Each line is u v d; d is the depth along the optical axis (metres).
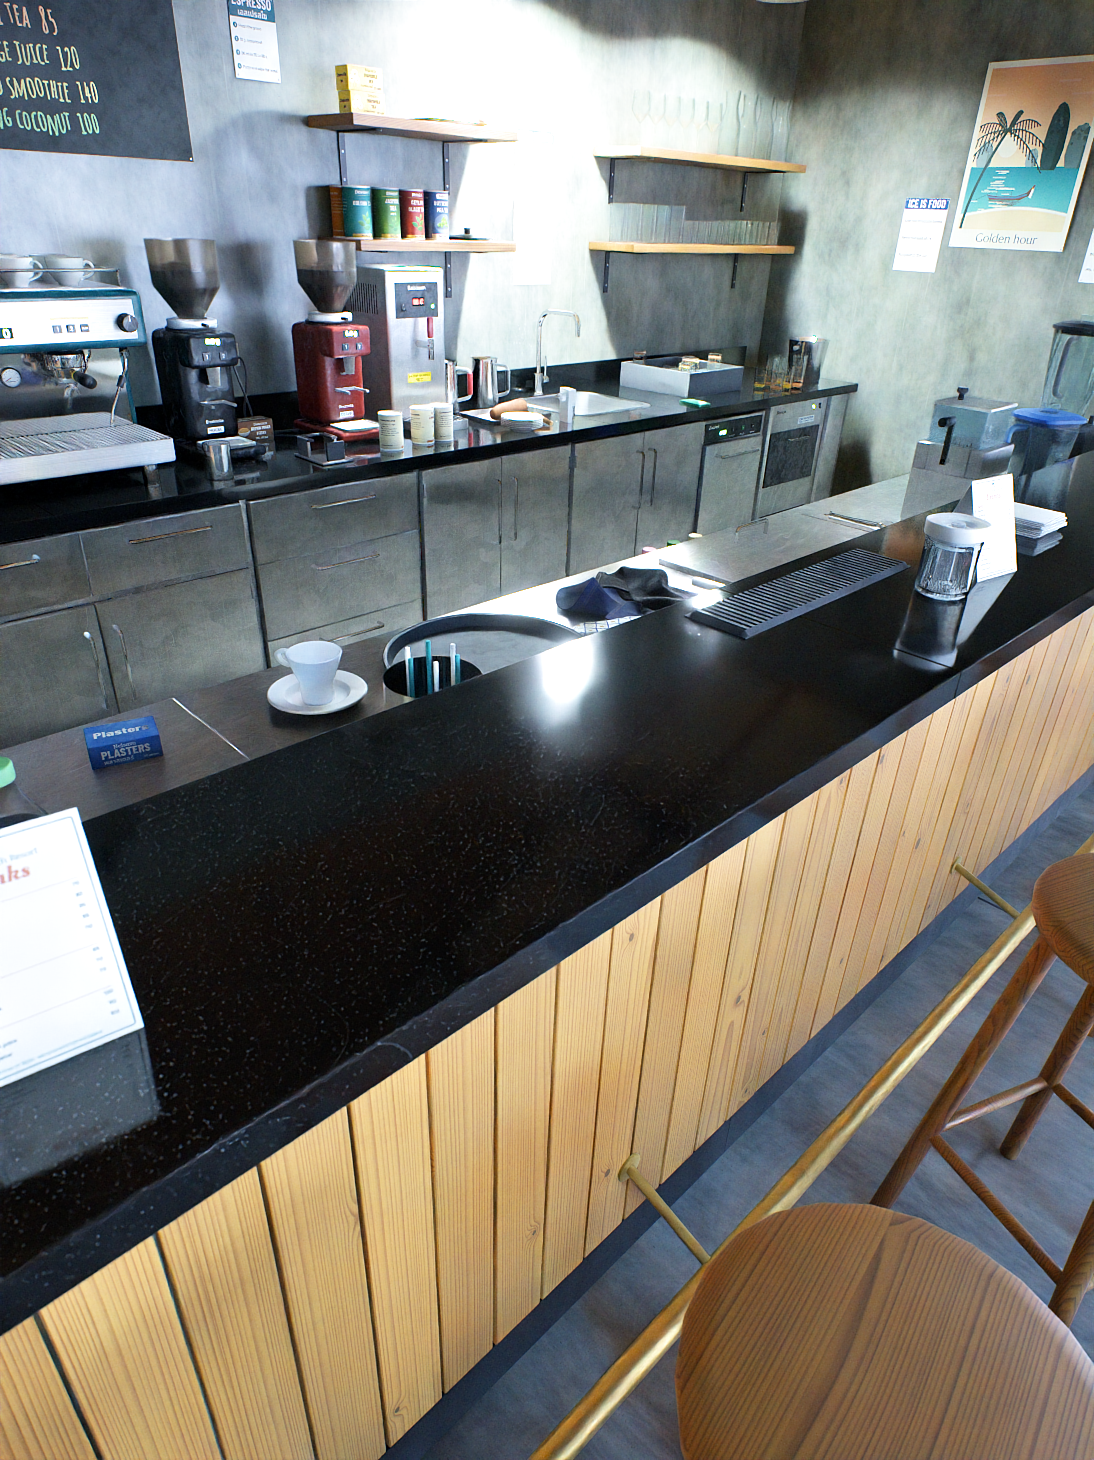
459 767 0.876
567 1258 1.413
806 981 1.717
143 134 2.613
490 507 3.173
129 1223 0.492
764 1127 1.820
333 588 2.847
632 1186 1.491
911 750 1.636
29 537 2.342
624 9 3.592
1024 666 1.938
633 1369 1.229
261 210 2.929
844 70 4.248
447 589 3.178
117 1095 0.542
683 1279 1.552
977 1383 0.725
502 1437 1.343
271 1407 0.990
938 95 4.008
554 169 3.647
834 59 4.263
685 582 1.934
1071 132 3.702
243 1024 0.592
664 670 1.081
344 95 2.846
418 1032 0.610
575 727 0.953
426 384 3.235
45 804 1.146
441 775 0.862
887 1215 0.846
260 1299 0.902
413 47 3.071
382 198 3.006
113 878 0.715
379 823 0.791
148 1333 0.806
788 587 1.325
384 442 2.895
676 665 1.095
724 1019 1.495
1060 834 2.749
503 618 1.681
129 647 2.461
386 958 0.649
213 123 2.740
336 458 2.732
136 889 0.705
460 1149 1.063
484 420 3.318
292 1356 0.981
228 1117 0.531
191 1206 0.521
